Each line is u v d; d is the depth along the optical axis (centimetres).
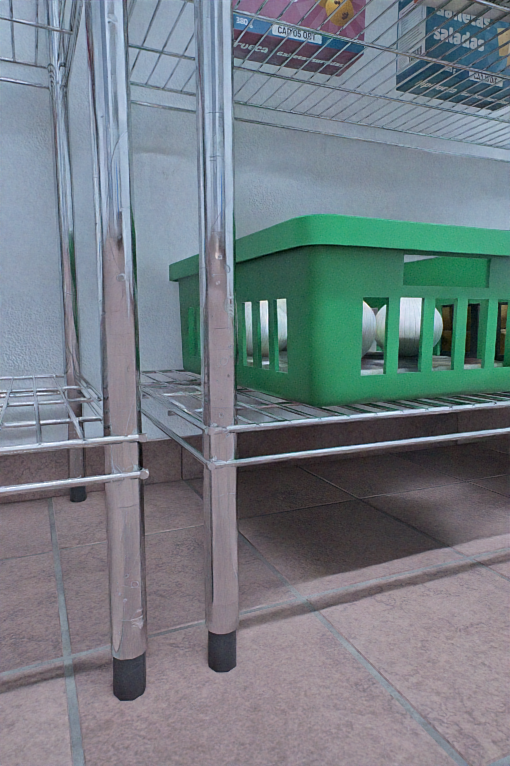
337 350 41.9
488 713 33.7
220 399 35.1
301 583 50.0
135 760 30.2
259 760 30.1
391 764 29.8
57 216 68.5
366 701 34.6
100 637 41.7
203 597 47.6
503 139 96.2
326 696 35.1
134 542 33.7
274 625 43.2
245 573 52.0
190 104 78.4
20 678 37.1
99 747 31.1
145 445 79.6
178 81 77.4
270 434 88.1
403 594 48.0
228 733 32.0
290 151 85.6
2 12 67.8
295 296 43.0
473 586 49.4
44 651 40.1
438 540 59.8
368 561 54.5
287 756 30.4
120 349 32.0
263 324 58.9
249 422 37.2
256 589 48.9
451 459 94.5
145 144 76.4
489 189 103.4
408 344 59.2
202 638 41.5
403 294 44.0
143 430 80.5
